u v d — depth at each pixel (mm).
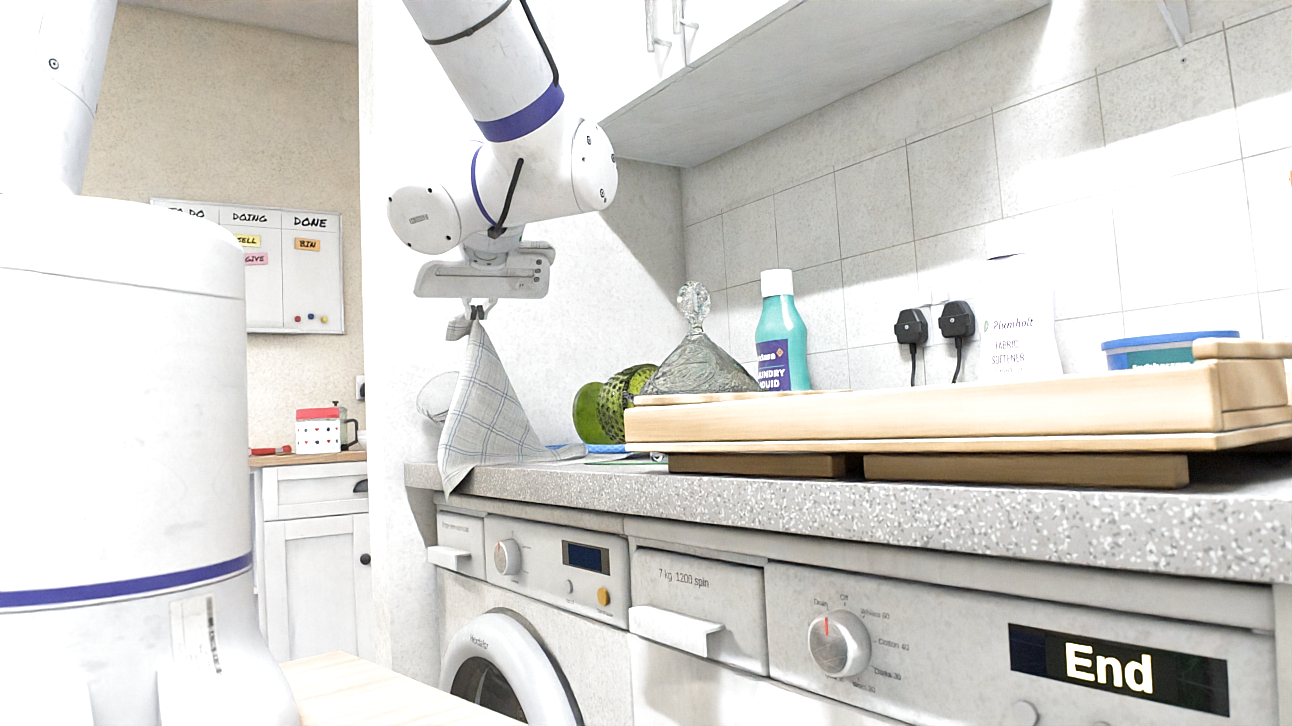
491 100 810
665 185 1728
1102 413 402
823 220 1398
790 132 1472
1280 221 835
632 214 1676
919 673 553
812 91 1330
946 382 1194
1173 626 418
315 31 2887
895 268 1271
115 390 347
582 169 869
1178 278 924
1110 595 446
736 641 715
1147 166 951
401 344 1392
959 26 1114
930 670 545
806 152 1439
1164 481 400
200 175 2684
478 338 1214
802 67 1234
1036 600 493
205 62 2718
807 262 1430
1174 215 926
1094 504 410
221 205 2705
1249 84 856
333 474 2423
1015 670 492
